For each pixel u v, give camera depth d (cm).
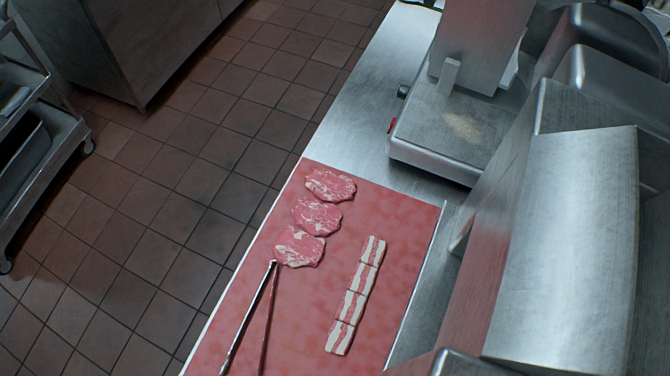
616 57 53.0
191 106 191.2
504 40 60.9
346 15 229.0
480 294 31.4
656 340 24.6
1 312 135.3
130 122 186.2
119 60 146.7
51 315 136.9
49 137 151.5
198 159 175.4
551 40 56.9
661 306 25.7
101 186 167.5
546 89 36.8
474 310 31.1
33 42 159.1
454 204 66.2
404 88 76.0
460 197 71.4
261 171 172.8
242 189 168.1
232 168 173.5
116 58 144.6
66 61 165.5
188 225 159.2
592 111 35.7
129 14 140.8
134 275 147.7
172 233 157.3
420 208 68.6
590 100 36.4
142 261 150.7
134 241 154.9
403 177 73.3
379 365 55.6
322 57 209.3
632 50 50.5
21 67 139.9
